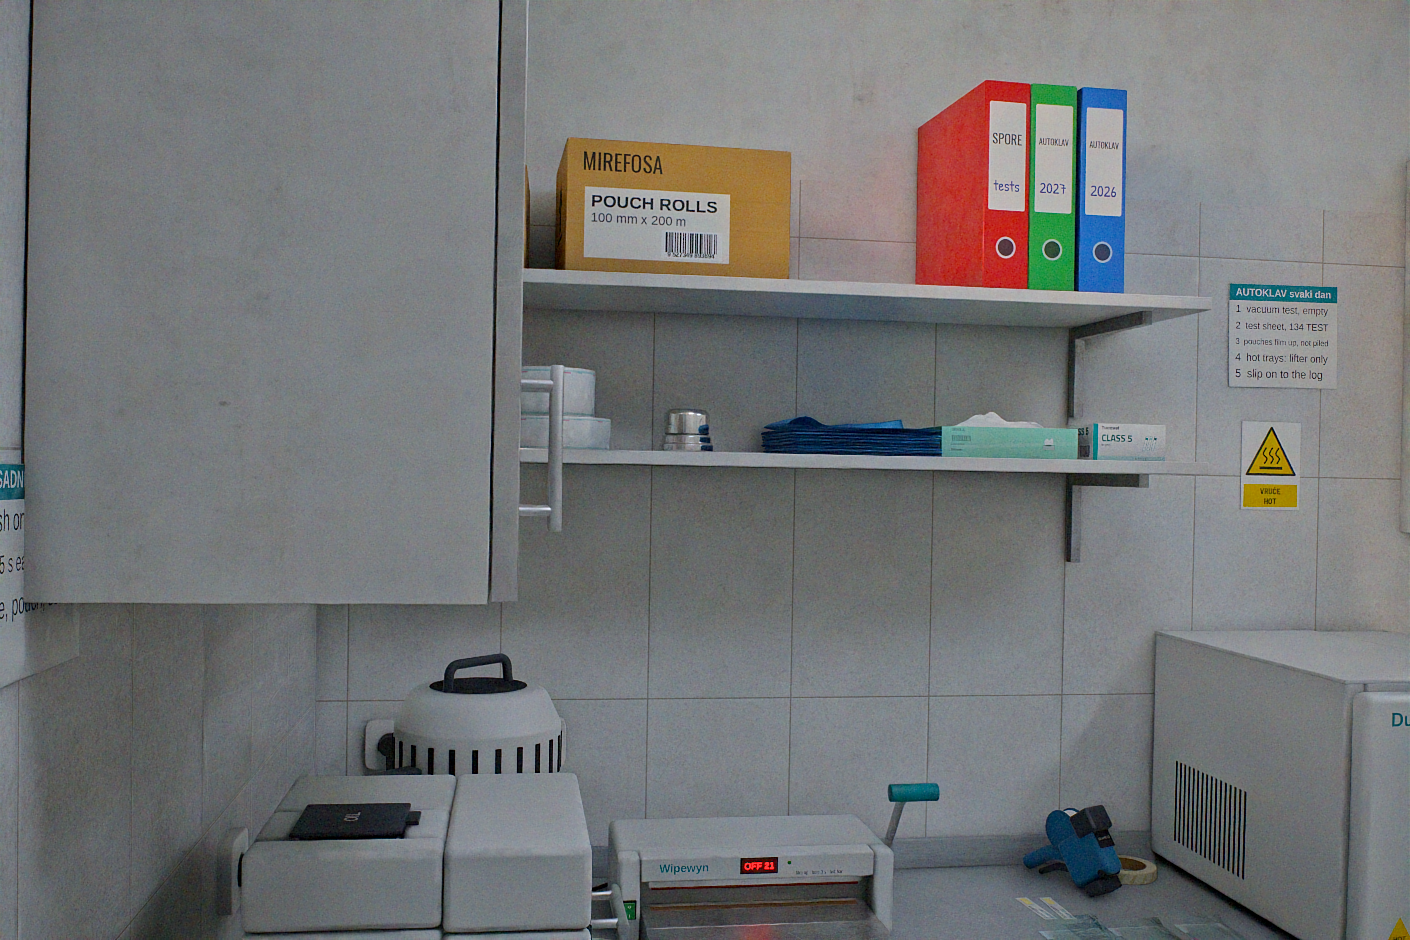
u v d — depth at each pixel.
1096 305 1.948
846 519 2.200
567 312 2.125
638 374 2.144
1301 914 1.830
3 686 0.781
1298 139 2.319
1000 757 2.246
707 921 1.789
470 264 0.851
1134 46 2.270
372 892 1.080
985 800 2.242
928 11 2.213
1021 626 2.249
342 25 0.837
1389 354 2.351
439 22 0.846
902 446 1.932
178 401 0.824
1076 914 1.983
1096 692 2.271
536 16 2.113
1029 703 2.253
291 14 0.832
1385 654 2.005
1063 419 2.257
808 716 2.193
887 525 2.211
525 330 2.115
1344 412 2.338
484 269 0.853
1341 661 1.920
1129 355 2.274
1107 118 1.952
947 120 2.067
